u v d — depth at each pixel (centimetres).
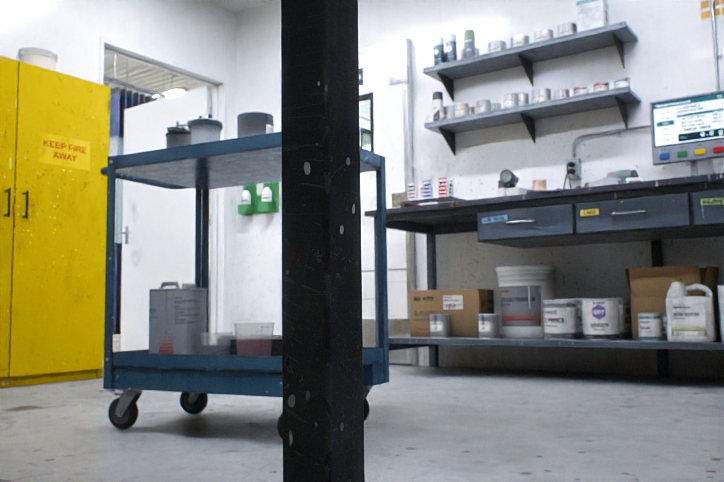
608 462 167.1
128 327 594.1
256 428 221.6
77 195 387.6
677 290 315.2
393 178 462.9
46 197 372.6
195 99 561.6
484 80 437.2
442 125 425.8
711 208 298.7
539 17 419.5
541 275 372.7
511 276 376.0
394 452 182.1
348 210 48.6
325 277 46.3
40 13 427.4
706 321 306.6
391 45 470.8
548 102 387.6
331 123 47.6
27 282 361.1
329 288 46.3
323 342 46.0
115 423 223.4
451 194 420.9
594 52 399.3
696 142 343.0
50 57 403.3
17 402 293.7
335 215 47.3
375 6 488.6
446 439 198.9
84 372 386.5
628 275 346.8
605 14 383.3
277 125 533.0
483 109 414.6
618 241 369.1
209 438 205.5
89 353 387.3
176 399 296.3
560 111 398.6
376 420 234.0
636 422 222.8
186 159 213.9
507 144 425.6
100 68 459.3
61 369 373.2
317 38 48.1
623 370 378.6
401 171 459.8
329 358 45.8
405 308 451.0
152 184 258.0
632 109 385.2
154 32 497.3
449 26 454.0
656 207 311.3
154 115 592.0
